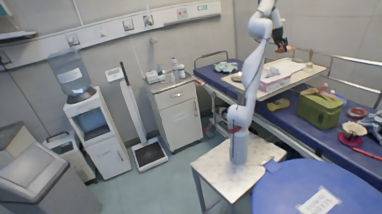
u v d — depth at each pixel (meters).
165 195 1.675
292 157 1.365
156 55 2.005
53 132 1.830
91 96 1.537
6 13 1.212
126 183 1.850
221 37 2.261
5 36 1.166
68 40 1.517
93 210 1.506
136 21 1.716
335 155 0.820
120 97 2.025
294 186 0.628
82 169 1.736
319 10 1.283
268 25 0.761
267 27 0.761
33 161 1.127
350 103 1.124
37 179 1.085
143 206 1.600
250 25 0.788
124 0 1.620
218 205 1.516
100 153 1.729
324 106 0.904
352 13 1.109
